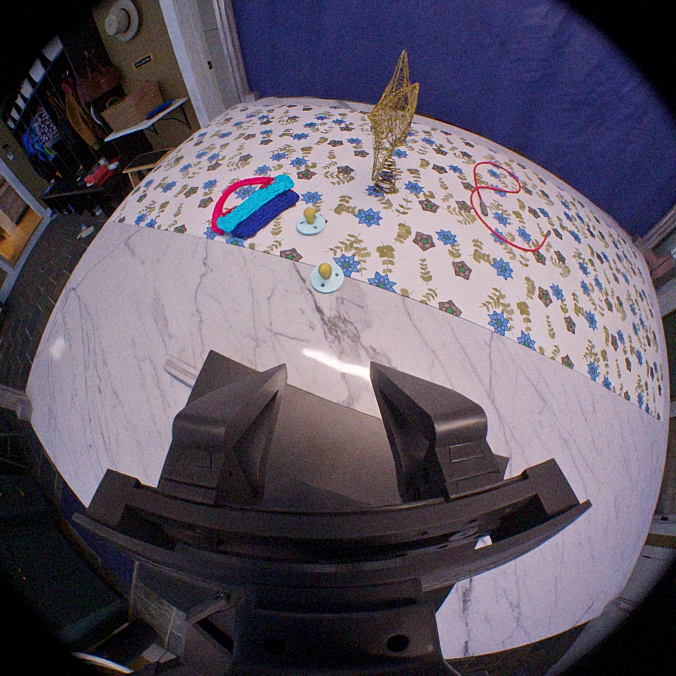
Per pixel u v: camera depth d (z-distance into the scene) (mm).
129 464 257
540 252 358
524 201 408
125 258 378
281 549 62
